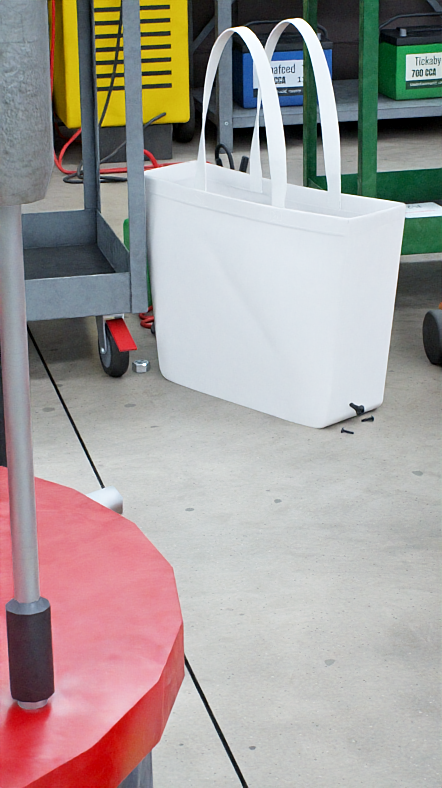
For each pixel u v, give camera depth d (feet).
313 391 10.195
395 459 9.812
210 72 10.204
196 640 7.868
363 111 11.677
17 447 2.062
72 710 2.161
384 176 13.294
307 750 7.000
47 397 10.815
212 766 6.900
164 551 8.737
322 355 10.081
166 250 10.744
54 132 17.110
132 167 10.636
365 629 7.944
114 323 10.992
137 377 11.134
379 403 10.494
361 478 9.567
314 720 7.213
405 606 8.150
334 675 7.558
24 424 2.056
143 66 16.563
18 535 2.097
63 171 16.350
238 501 9.299
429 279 13.065
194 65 18.554
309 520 9.061
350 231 9.765
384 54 17.847
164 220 10.724
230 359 10.576
